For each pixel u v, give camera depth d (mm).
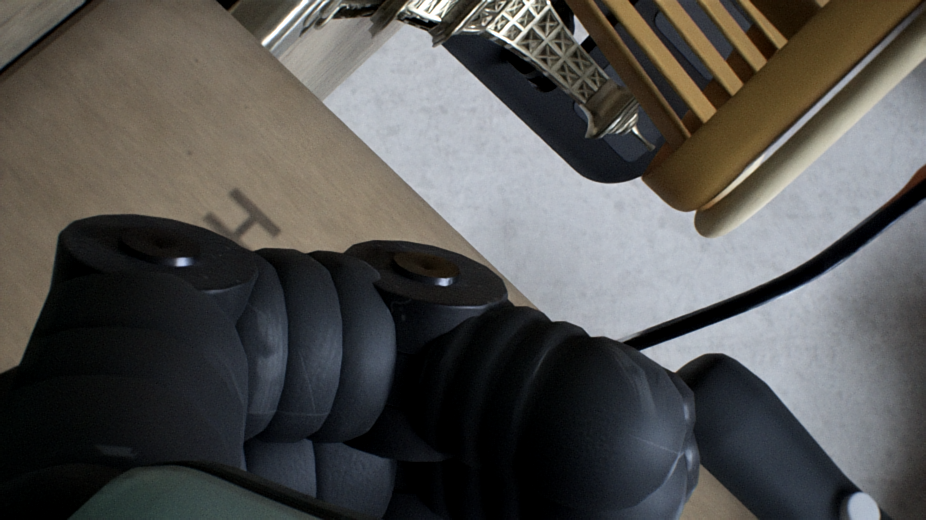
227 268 133
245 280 132
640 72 195
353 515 96
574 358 136
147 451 105
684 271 745
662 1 223
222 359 123
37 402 109
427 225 298
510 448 136
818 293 769
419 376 139
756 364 741
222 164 288
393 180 299
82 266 129
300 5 349
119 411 108
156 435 107
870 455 745
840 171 802
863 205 800
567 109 603
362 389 137
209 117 290
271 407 135
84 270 129
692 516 296
